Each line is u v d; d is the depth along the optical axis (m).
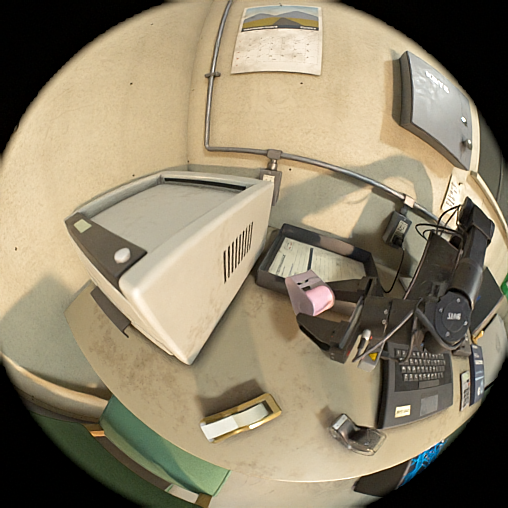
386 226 0.415
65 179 0.163
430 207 0.293
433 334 0.080
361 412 0.150
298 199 0.499
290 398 0.190
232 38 0.167
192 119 0.434
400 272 0.460
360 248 0.452
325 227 0.516
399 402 0.128
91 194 0.256
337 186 0.423
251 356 0.246
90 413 0.199
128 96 0.189
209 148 0.471
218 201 0.295
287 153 0.423
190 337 0.187
